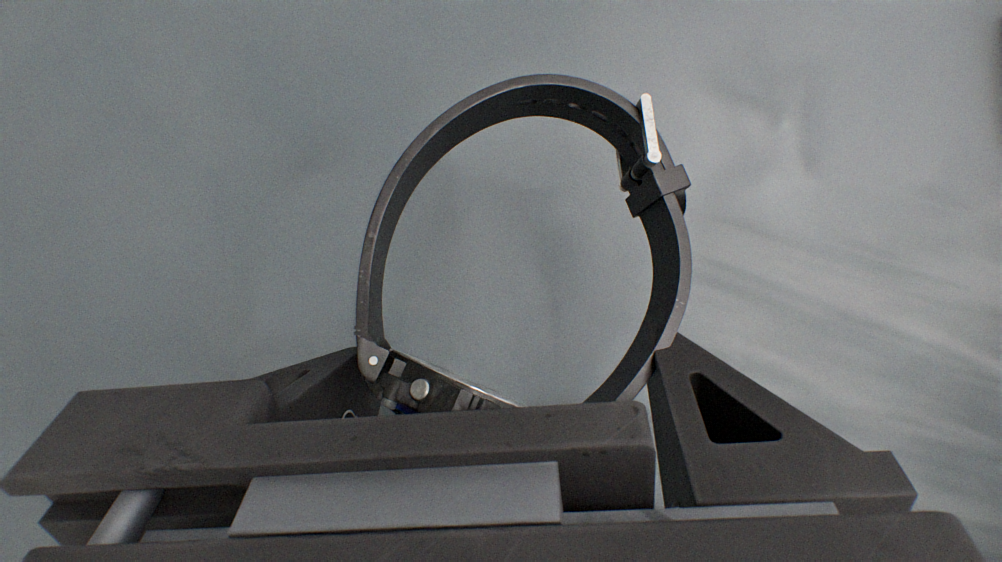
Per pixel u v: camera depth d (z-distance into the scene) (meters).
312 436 0.077
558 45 0.203
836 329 0.193
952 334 0.189
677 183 0.124
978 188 0.189
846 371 0.192
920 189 0.191
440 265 0.205
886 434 0.191
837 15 0.194
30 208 0.220
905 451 0.190
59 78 0.220
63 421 0.086
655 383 0.121
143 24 0.217
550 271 0.201
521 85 0.126
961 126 0.190
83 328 0.217
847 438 0.192
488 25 0.205
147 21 0.217
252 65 0.213
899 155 0.192
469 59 0.205
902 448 0.190
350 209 0.208
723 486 0.091
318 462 0.074
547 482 0.070
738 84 0.197
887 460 0.091
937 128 0.191
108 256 0.216
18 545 0.217
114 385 0.215
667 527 0.060
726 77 0.197
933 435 0.189
